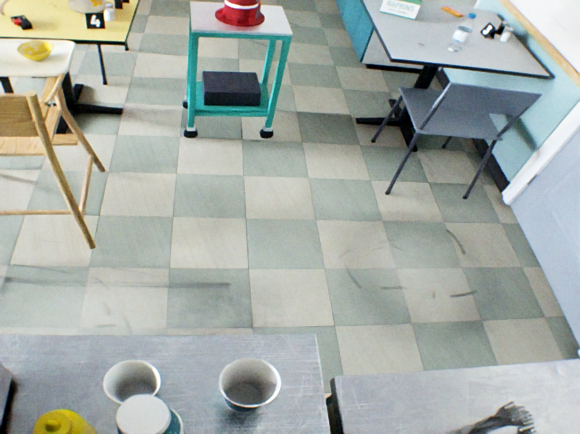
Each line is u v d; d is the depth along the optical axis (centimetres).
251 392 83.8
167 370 84.6
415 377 90.8
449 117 227.8
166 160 241.1
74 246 198.5
